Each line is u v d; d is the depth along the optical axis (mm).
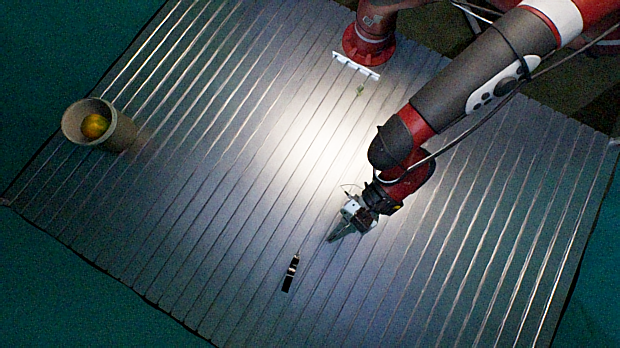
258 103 934
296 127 905
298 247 823
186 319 789
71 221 844
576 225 848
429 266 814
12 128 789
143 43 968
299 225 837
